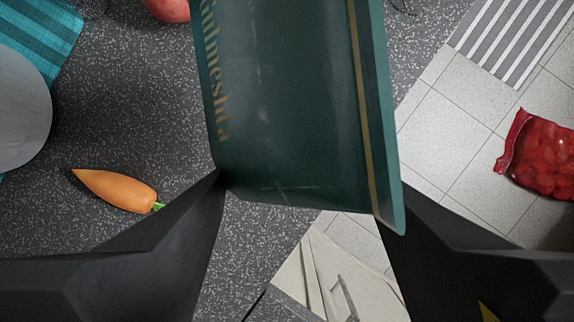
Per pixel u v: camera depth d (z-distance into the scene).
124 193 0.384
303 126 0.085
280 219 0.423
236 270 0.431
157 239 0.079
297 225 0.423
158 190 0.425
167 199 0.425
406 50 0.400
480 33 1.257
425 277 0.083
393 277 1.359
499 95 1.281
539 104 1.280
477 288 0.063
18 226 0.435
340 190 0.078
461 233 0.076
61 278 0.051
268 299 0.433
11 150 0.358
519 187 1.310
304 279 0.654
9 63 0.349
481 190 1.316
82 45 0.411
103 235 0.432
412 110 1.296
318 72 0.079
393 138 0.052
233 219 0.425
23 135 0.365
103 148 0.422
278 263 0.428
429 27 0.397
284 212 0.422
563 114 1.280
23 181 0.429
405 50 0.400
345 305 0.669
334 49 0.075
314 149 0.083
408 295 0.095
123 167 0.423
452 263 0.071
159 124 0.417
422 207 0.088
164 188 0.424
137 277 0.070
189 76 0.410
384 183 0.055
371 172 0.064
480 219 1.326
